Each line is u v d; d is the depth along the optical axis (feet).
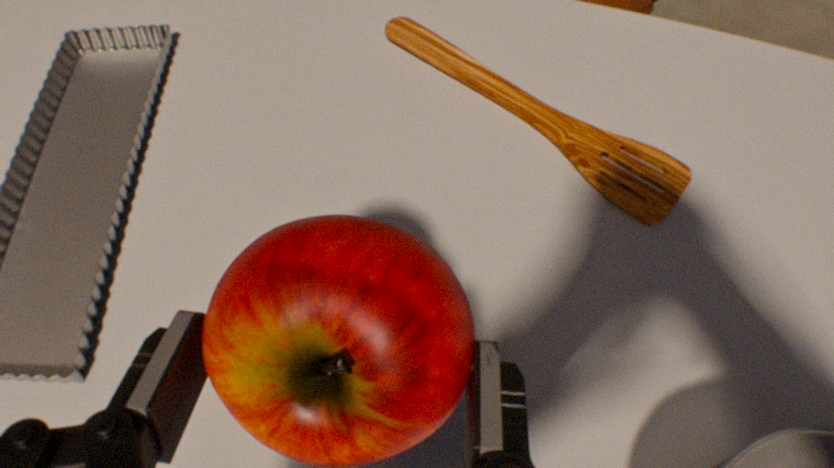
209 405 1.288
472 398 0.495
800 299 1.409
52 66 1.698
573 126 1.634
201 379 0.558
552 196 1.555
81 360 1.285
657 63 1.799
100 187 1.566
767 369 1.323
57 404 1.282
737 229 1.508
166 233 1.501
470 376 0.538
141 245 1.484
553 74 1.769
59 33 1.880
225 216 1.525
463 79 1.714
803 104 1.728
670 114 1.697
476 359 0.516
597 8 1.920
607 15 1.904
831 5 5.502
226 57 1.806
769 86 1.762
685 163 1.611
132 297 1.414
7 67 1.808
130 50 1.823
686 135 1.659
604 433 1.259
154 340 0.529
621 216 1.526
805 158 1.625
